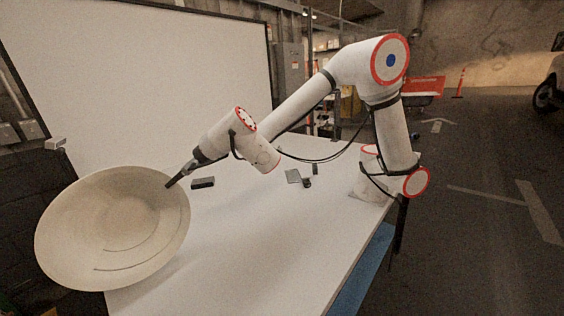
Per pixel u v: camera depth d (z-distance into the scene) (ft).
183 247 2.315
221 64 5.024
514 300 4.003
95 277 1.613
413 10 29.136
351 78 1.855
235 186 3.536
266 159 1.758
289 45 8.891
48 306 4.682
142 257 1.876
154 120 4.176
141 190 1.941
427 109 20.944
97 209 1.765
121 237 1.911
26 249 4.284
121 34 3.535
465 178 8.242
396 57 1.599
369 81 1.689
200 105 4.834
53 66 3.039
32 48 2.864
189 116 4.692
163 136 4.363
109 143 3.708
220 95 5.170
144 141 4.117
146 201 2.030
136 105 3.898
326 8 16.764
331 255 2.048
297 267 1.954
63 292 4.873
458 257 4.975
